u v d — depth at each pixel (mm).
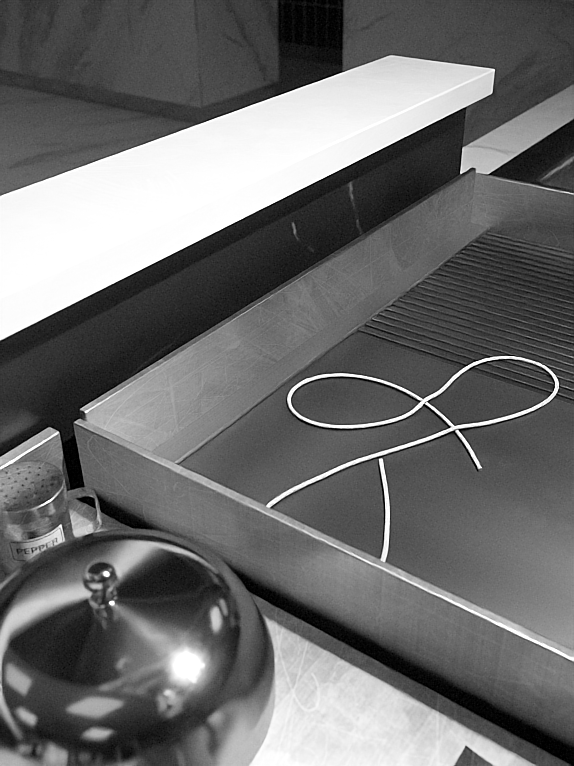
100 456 834
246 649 620
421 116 1234
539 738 644
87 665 578
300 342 1129
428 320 1192
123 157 1027
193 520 788
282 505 866
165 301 950
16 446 834
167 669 579
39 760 553
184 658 587
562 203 1368
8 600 631
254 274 1074
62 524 766
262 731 631
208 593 636
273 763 625
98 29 5361
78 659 582
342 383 1057
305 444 952
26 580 647
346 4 4303
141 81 5344
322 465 920
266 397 1033
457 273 1324
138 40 5210
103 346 891
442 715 658
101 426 858
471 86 1339
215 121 1152
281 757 629
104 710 557
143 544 678
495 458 927
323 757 629
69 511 862
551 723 629
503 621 619
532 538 821
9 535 744
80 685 567
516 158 1769
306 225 1138
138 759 556
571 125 1963
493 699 655
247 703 609
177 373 933
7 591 640
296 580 735
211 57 5098
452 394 1034
